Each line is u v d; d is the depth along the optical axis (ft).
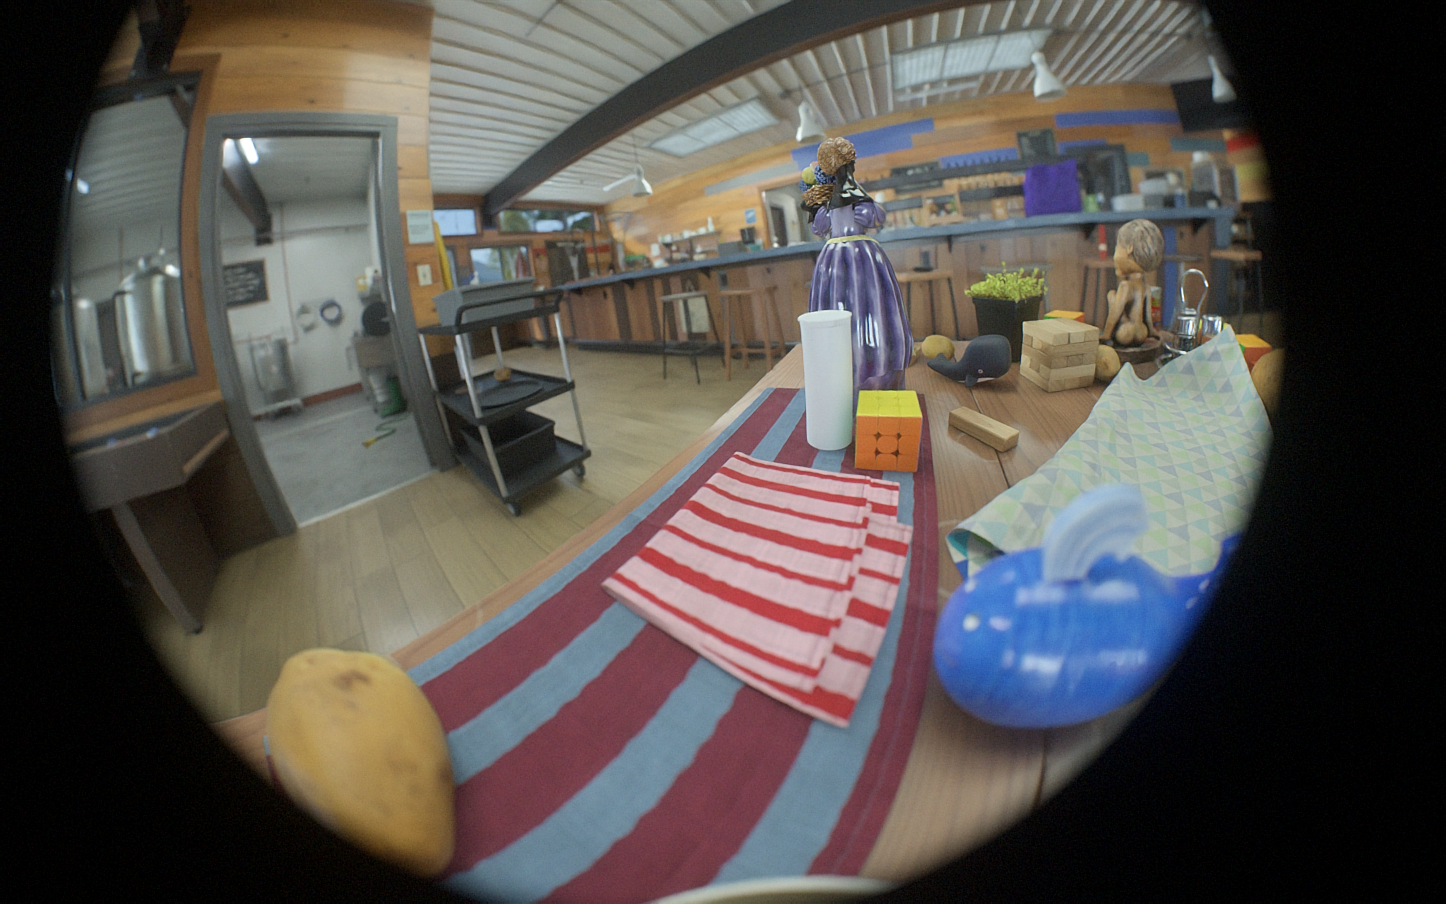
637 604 0.504
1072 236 4.502
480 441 5.443
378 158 4.884
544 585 0.586
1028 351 0.977
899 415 0.749
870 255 1.072
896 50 8.313
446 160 13.016
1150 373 0.552
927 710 0.201
